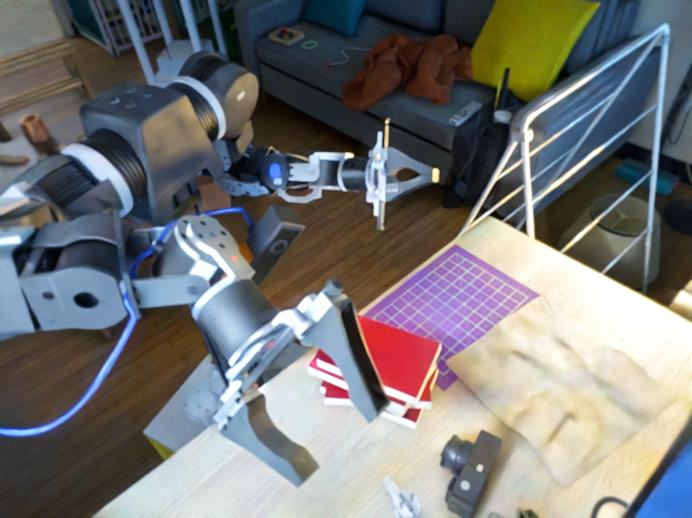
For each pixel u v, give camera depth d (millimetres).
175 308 2036
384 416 838
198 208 778
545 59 1992
